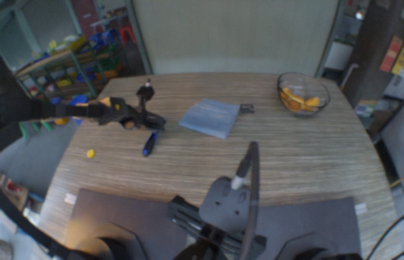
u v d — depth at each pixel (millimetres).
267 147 528
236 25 724
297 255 278
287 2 582
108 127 635
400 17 379
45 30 3532
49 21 3305
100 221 366
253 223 96
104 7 3386
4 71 1083
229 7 651
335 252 216
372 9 573
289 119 598
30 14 2824
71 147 580
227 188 144
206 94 717
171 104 691
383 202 334
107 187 468
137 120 413
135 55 2961
